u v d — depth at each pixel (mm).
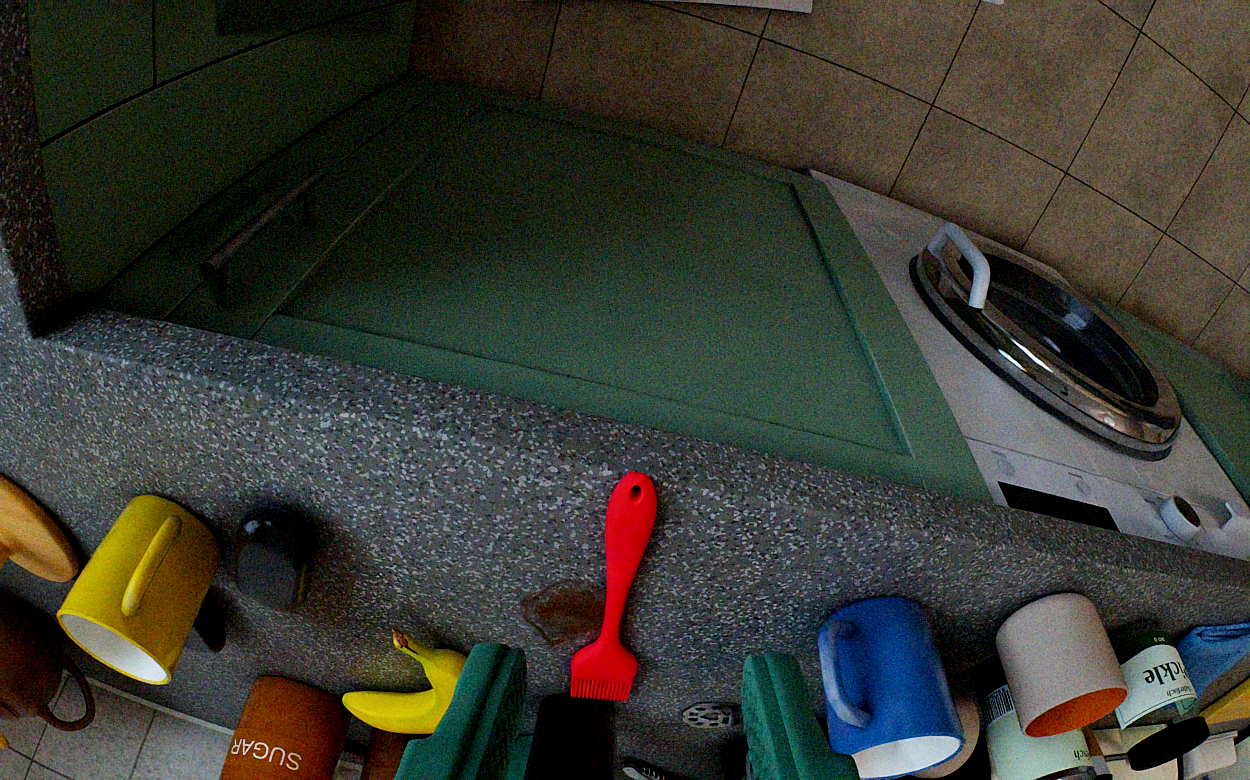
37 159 208
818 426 455
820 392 489
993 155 1025
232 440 292
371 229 485
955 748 329
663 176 757
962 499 368
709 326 514
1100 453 598
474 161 642
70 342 251
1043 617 369
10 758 468
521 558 352
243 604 409
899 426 477
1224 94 859
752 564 353
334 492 318
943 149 1027
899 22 879
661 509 321
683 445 331
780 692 117
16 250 213
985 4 839
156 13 285
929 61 920
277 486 316
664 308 514
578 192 647
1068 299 880
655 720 511
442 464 301
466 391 315
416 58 929
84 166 276
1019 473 506
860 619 366
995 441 540
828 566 355
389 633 421
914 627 356
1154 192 1031
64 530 363
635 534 320
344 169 539
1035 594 383
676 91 982
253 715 461
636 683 460
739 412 439
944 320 735
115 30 254
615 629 387
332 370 297
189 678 530
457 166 621
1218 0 733
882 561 352
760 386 471
